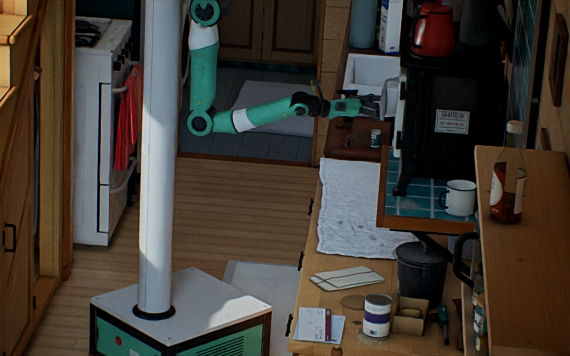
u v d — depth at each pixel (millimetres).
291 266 7314
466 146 4854
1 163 5762
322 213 5536
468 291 3881
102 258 7306
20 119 6009
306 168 8523
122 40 7337
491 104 4804
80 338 6560
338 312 4839
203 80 5917
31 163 6265
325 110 5884
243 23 9961
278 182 8311
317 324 4746
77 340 6542
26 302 6392
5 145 5801
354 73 7087
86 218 7346
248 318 6146
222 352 6109
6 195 5888
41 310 6681
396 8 7183
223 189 8177
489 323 2943
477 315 3593
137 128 7500
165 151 5848
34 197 6595
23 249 6260
